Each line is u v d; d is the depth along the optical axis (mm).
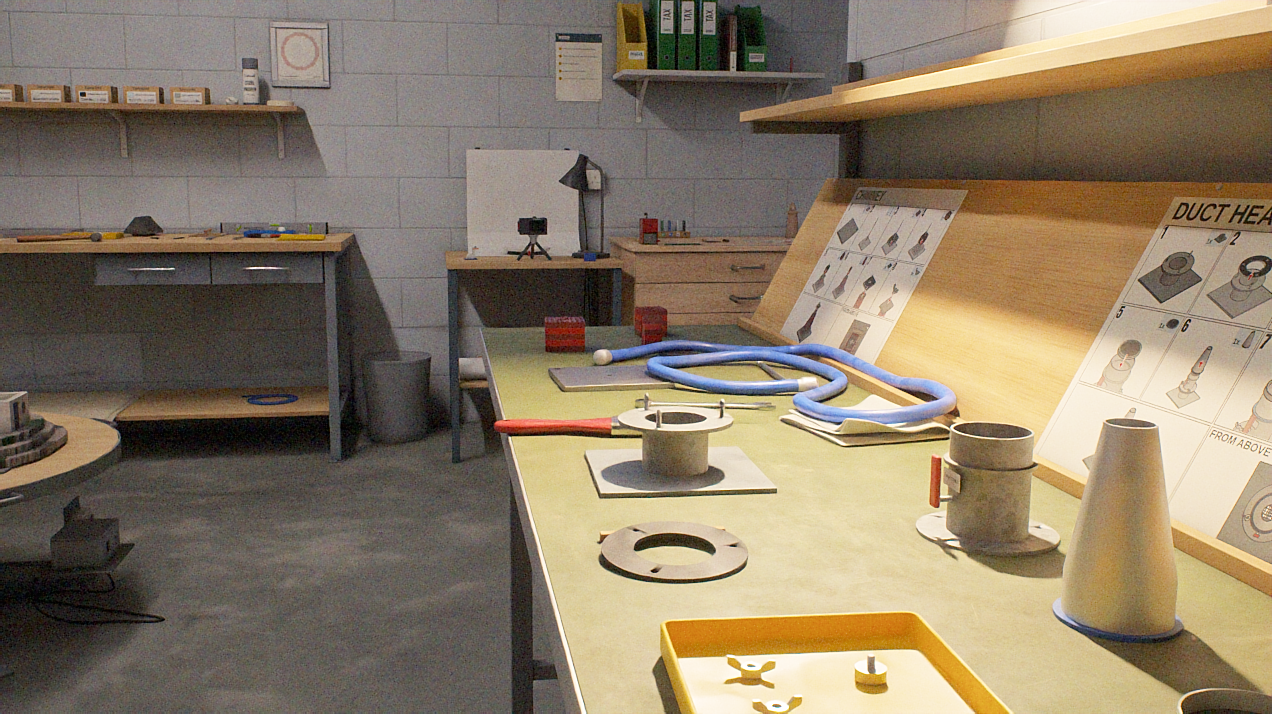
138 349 5019
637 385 1519
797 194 5388
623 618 737
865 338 1648
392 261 5136
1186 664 672
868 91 1497
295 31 4922
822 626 693
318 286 5101
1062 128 1429
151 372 5042
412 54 5017
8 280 4892
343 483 4251
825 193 2126
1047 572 827
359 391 5199
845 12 5295
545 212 5143
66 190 4875
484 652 2756
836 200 2051
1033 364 1218
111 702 2486
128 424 5059
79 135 4851
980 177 1648
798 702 597
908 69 1892
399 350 5102
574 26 5110
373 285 5139
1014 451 875
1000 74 1146
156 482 4252
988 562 848
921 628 684
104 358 5002
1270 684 646
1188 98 1188
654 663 669
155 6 4823
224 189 4976
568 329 1839
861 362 1581
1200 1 1167
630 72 4881
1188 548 866
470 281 5205
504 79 5096
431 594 3134
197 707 2465
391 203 5098
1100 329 1138
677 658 669
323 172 5032
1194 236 1070
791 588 792
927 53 1818
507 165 5085
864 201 1916
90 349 4987
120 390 5033
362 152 5045
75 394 4870
